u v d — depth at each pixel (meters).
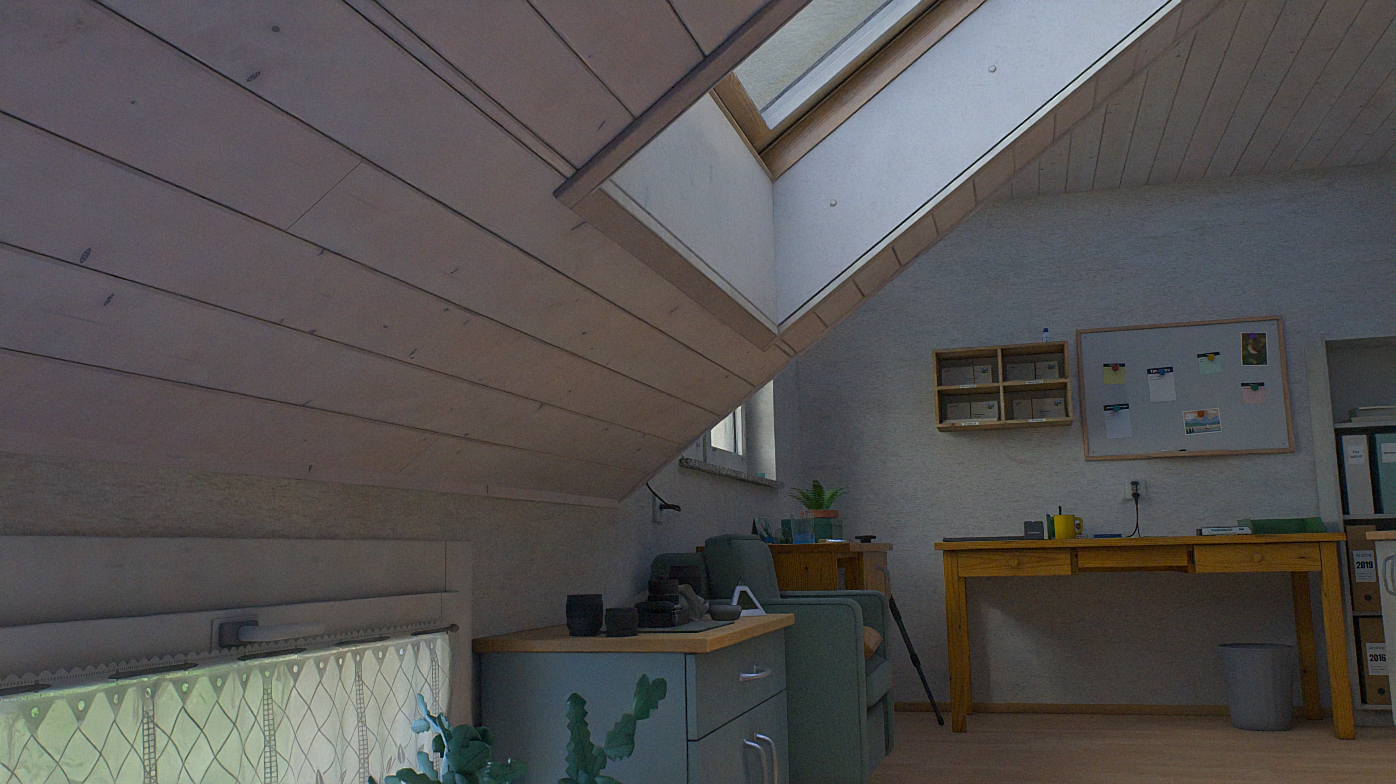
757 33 1.458
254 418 1.482
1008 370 5.235
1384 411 4.628
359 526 1.822
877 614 3.353
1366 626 4.489
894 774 3.751
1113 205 5.239
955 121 2.550
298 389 1.492
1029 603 5.122
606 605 2.857
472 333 1.673
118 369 1.223
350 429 1.679
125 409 1.290
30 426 1.208
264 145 1.084
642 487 3.181
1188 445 5.014
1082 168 4.957
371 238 1.318
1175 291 5.120
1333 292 4.945
